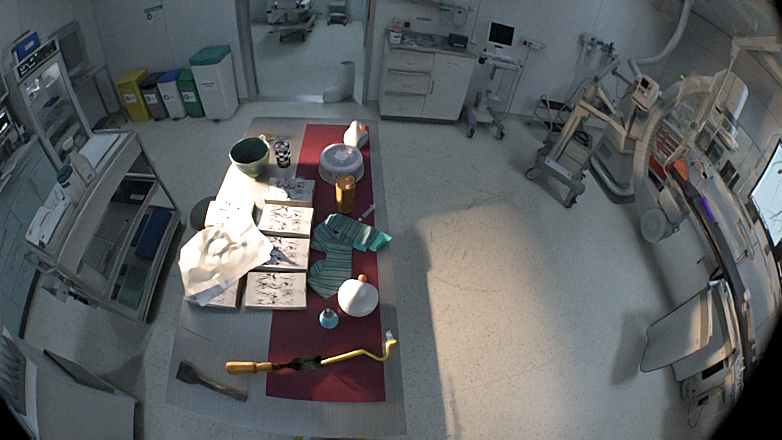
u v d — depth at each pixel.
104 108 2.442
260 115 2.878
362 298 0.614
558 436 0.762
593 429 0.704
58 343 0.658
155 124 2.639
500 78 2.990
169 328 1.168
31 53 0.755
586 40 2.420
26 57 0.703
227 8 2.254
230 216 0.829
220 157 2.331
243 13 2.380
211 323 0.585
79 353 0.727
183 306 0.599
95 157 0.919
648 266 1.651
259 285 0.672
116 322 1.049
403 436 0.922
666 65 2.495
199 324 0.573
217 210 0.838
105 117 2.331
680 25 1.369
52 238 0.524
